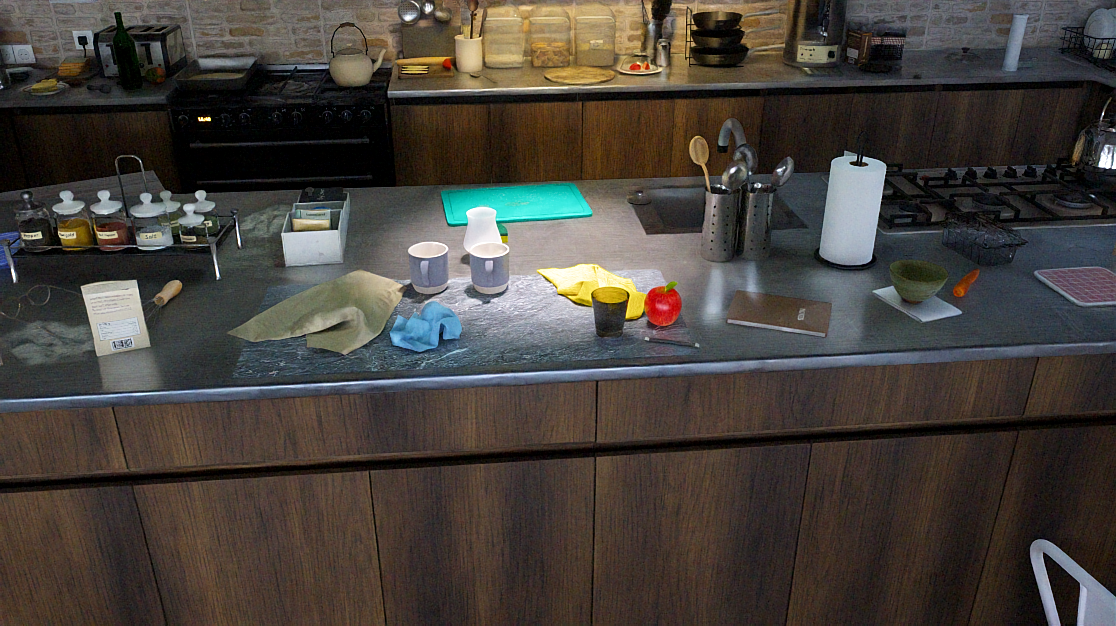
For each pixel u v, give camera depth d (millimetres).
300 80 4147
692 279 2175
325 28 4375
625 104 4083
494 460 1911
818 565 2122
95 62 4337
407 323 1913
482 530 1977
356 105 3938
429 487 1913
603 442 1918
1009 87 4291
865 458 1998
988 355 1888
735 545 2069
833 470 2004
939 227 2455
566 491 1954
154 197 2682
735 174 2124
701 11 4523
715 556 2077
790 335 1926
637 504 1989
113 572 1925
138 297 1837
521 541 2001
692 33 4419
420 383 1779
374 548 1968
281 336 1908
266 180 3975
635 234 2427
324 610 2029
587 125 4107
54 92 3872
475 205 2594
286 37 4380
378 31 4406
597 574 2064
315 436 1830
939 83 4170
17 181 3957
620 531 2017
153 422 1779
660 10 4407
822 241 2263
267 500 1885
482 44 4488
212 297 2088
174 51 4179
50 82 3891
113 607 1965
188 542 1911
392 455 1880
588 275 2171
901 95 4197
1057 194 2616
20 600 1932
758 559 2094
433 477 1903
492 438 1876
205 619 2005
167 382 1757
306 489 1883
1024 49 4737
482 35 4469
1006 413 1984
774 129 4206
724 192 2267
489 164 4140
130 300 1830
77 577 1921
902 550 2128
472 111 4026
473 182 4169
